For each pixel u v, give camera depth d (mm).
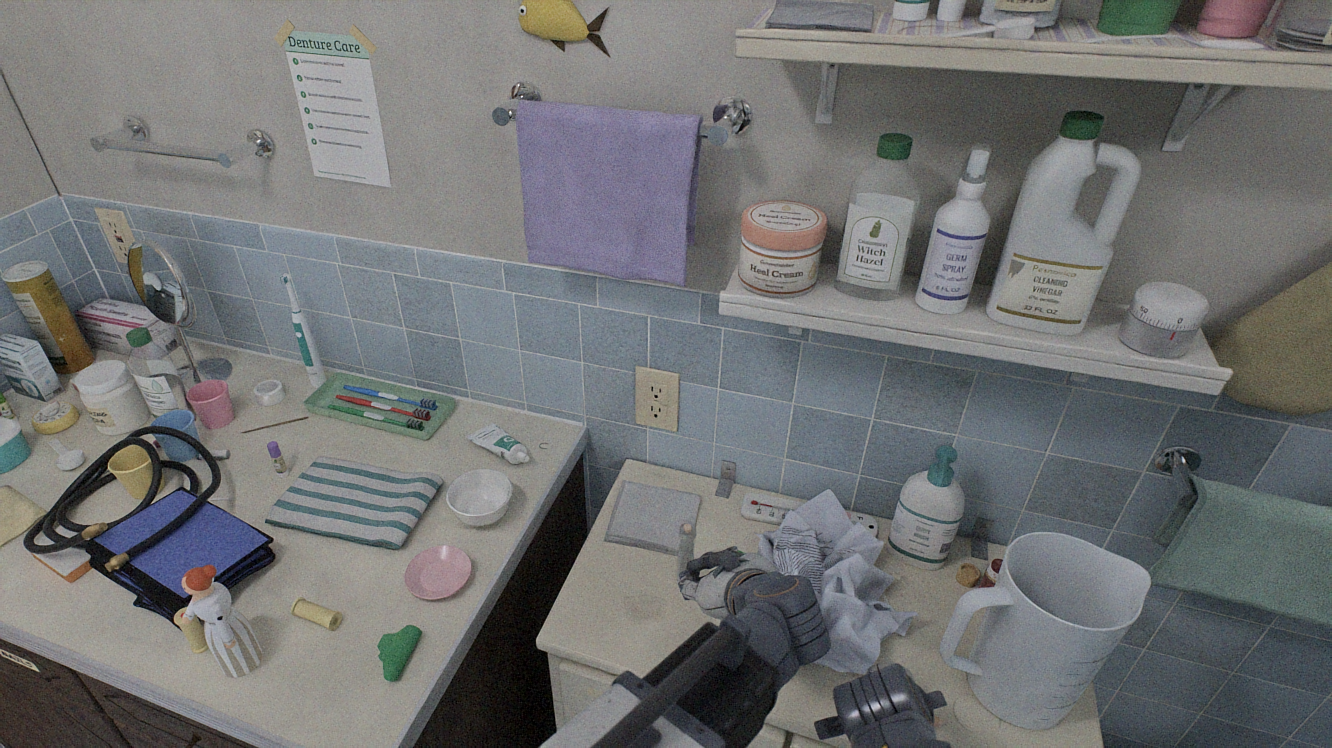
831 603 964
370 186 1158
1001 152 818
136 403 1294
